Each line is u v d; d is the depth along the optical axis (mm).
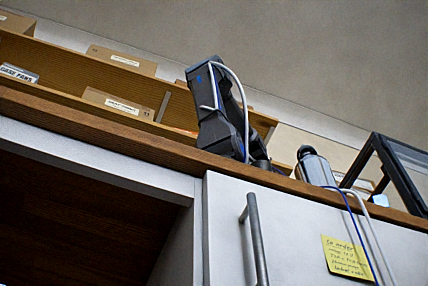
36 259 739
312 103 2322
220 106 886
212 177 633
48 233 707
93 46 1729
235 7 2054
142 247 726
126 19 2064
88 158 594
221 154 801
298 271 534
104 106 1355
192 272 502
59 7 2015
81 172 586
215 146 817
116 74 1629
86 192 665
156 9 2046
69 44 2073
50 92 1306
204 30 2108
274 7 2058
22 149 565
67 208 681
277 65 2210
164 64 2179
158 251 731
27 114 595
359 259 598
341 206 695
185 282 518
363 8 2065
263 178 666
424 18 2090
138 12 2050
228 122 852
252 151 1202
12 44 1547
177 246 620
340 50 2175
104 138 618
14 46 1551
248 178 660
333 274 552
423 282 607
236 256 517
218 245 521
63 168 582
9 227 700
